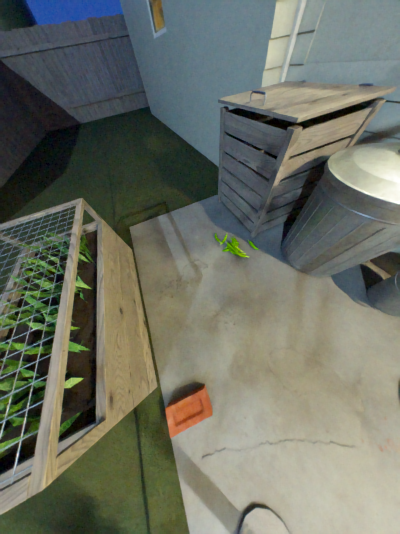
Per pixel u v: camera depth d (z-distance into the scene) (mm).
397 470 503
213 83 1379
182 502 519
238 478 532
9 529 558
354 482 500
